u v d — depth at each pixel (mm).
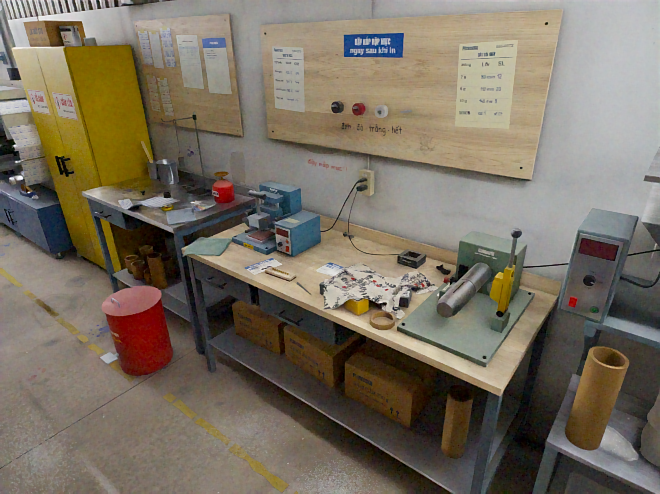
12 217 4166
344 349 2038
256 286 1870
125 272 3172
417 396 1822
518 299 1652
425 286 1749
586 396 1175
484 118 1642
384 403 1887
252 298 1983
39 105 3164
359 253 2078
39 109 3191
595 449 1233
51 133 3211
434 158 1830
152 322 2425
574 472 1655
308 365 2144
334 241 2206
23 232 4110
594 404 1164
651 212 1016
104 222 3183
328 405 1982
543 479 1352
